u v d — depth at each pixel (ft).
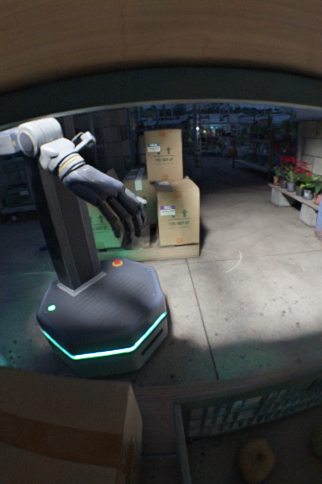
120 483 0.644
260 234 5.716
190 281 4.102
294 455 0.942
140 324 2.245
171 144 4.783
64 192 2.287
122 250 4.725
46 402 0.915
